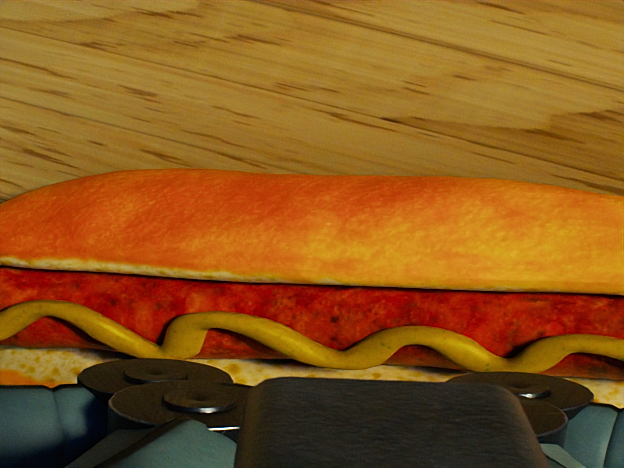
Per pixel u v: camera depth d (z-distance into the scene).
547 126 0.277
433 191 0.262
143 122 0.301
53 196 0.280
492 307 0.255
